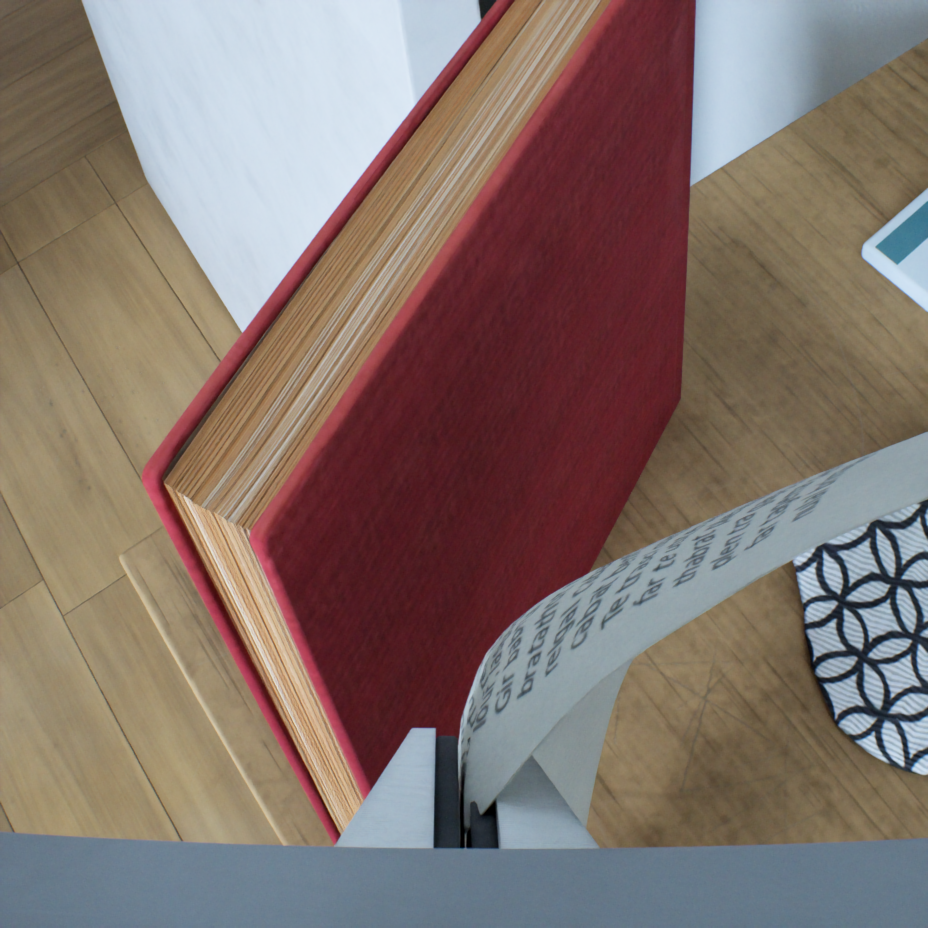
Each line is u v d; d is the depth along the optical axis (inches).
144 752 51.77
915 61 22.72
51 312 63.33
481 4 43.55
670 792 16.80
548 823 4.03
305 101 31.15
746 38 31.55
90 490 58.07
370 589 11.64
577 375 14.78
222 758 51.38
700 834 16.48
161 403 59.99
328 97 29.21
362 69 26.04
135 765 51.53
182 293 63.05
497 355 12.38
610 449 17.11
